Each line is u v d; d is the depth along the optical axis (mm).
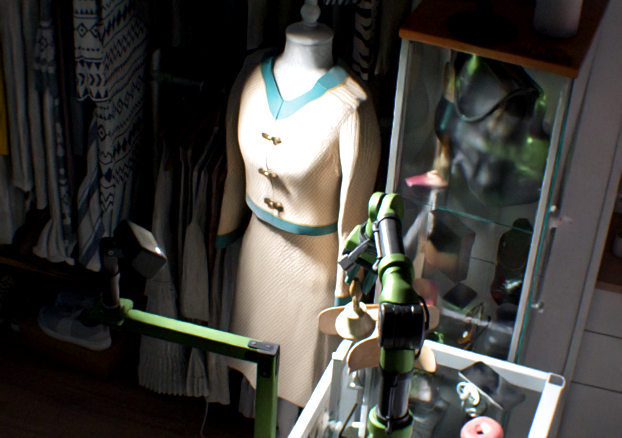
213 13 2978
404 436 2011
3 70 3241
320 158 2616
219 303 3429
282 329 2935
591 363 3409
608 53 2733
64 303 3898
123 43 3249
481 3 2349
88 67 3070
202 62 3669
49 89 3146
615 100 2793
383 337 1904
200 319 3508
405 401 1993
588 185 2941
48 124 3249
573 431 3570
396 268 1985
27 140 3321
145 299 3887
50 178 3357
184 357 3650
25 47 3180
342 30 2975
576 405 3511
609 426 3517
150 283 3506
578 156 2906
